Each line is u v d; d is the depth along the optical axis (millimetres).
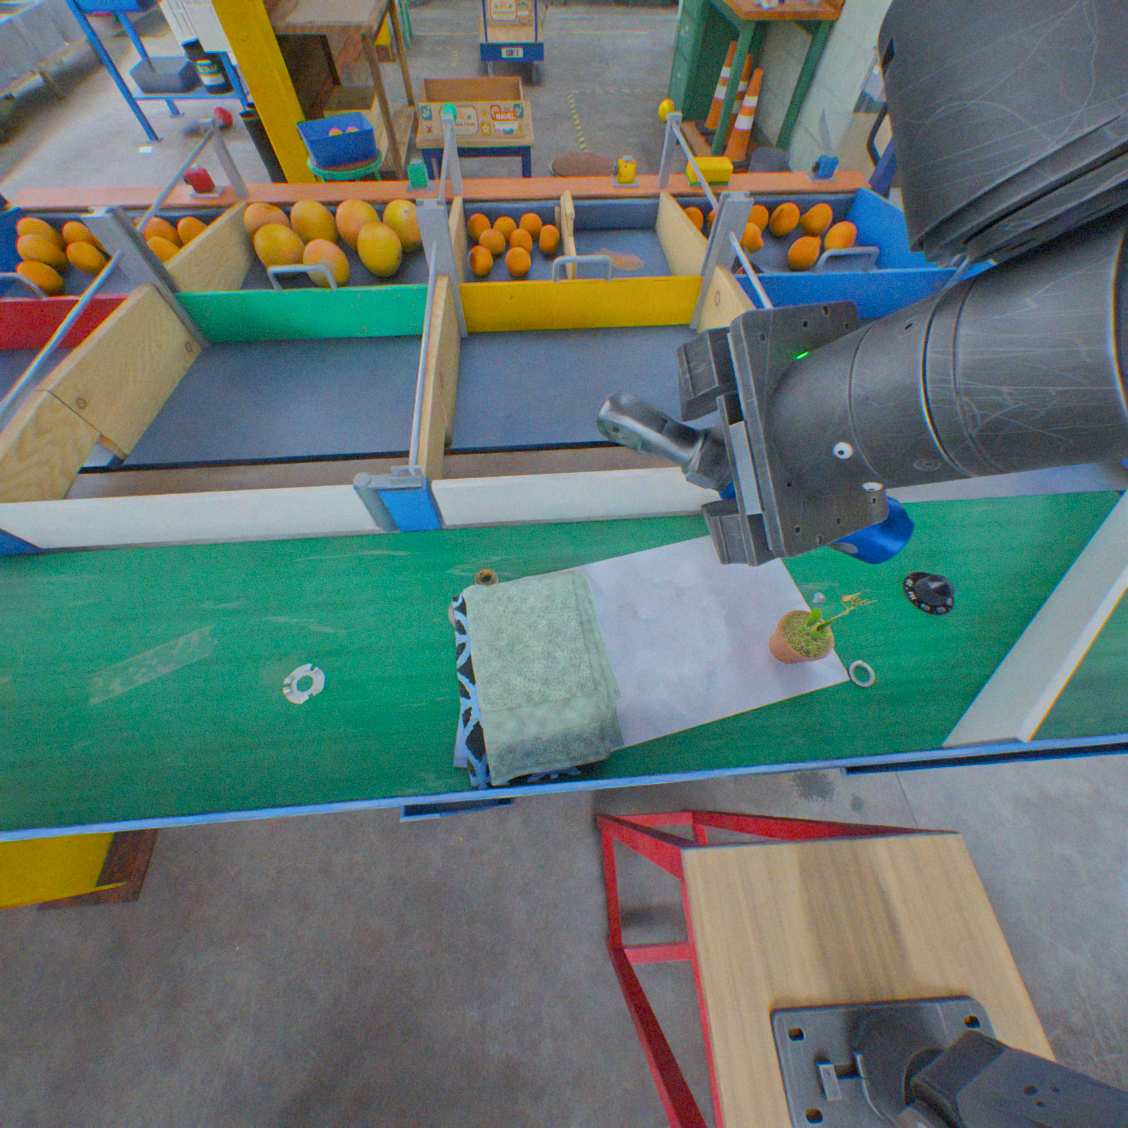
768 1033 374
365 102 2942
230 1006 1111
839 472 163
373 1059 1069
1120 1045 1095
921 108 109
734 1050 368
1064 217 109
